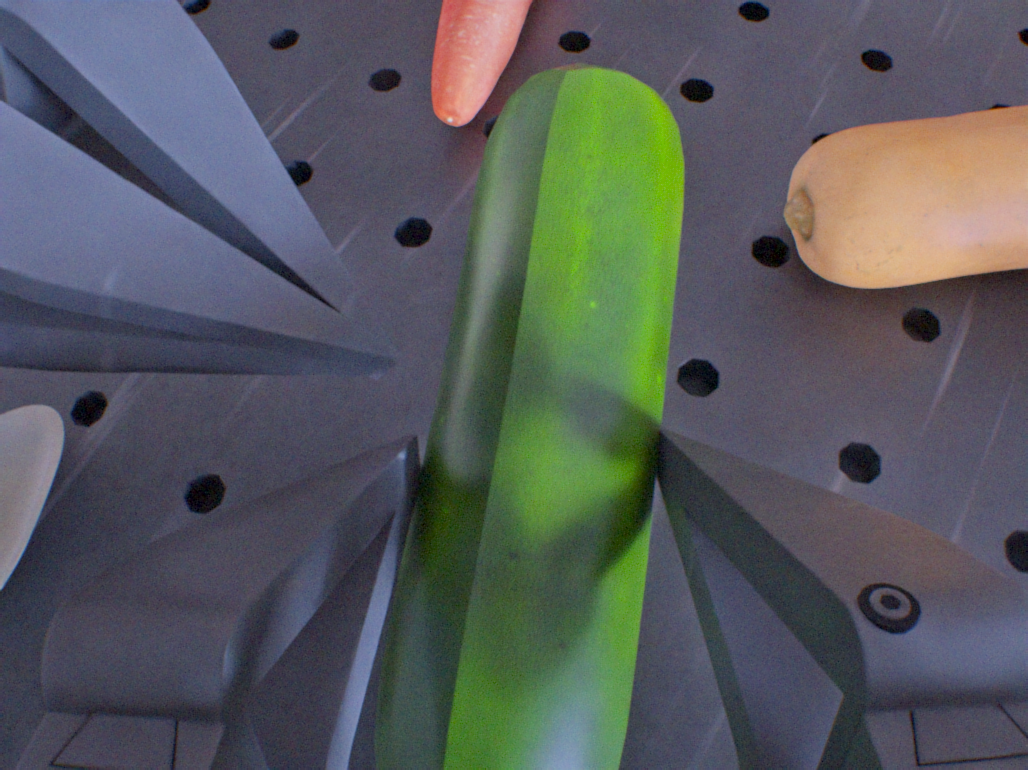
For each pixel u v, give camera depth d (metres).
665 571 0.200
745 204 0.247
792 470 0.209
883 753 0.066
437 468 0.137
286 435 0.221
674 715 0.185
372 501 0.117
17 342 0.112
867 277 0.208
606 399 0.131
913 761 0.065
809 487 0.106
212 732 0.070
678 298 0.233
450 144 0.263
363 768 0.183
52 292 0.091
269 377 0.229
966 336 0.224
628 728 0.184
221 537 0.092
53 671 0.070
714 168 0.254
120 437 0.223
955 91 0.266
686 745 0.182
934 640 0.069
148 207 0.099
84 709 0.071
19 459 0.215
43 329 0.112
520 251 0.131
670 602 0.196
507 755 0.117
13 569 0.194
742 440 0.214
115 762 0.066
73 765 0.066
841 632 0.073
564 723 0.121
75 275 0.091
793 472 0.209
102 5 0.095
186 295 0.102
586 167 0.128
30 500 0.207
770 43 0.278
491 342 0.133
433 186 0.256
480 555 0.125
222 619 0.073
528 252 0.130
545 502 0.126
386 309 0.237
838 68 0.272
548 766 0.119
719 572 0.119
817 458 0.210
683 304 0.232
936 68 0.271
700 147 0.258
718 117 0.263
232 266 0.107
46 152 0.089
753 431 0.214
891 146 0.197
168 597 0.076
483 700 0.119
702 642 0.192
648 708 0.186
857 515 0.094
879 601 0.071
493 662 0.121
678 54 0.277
